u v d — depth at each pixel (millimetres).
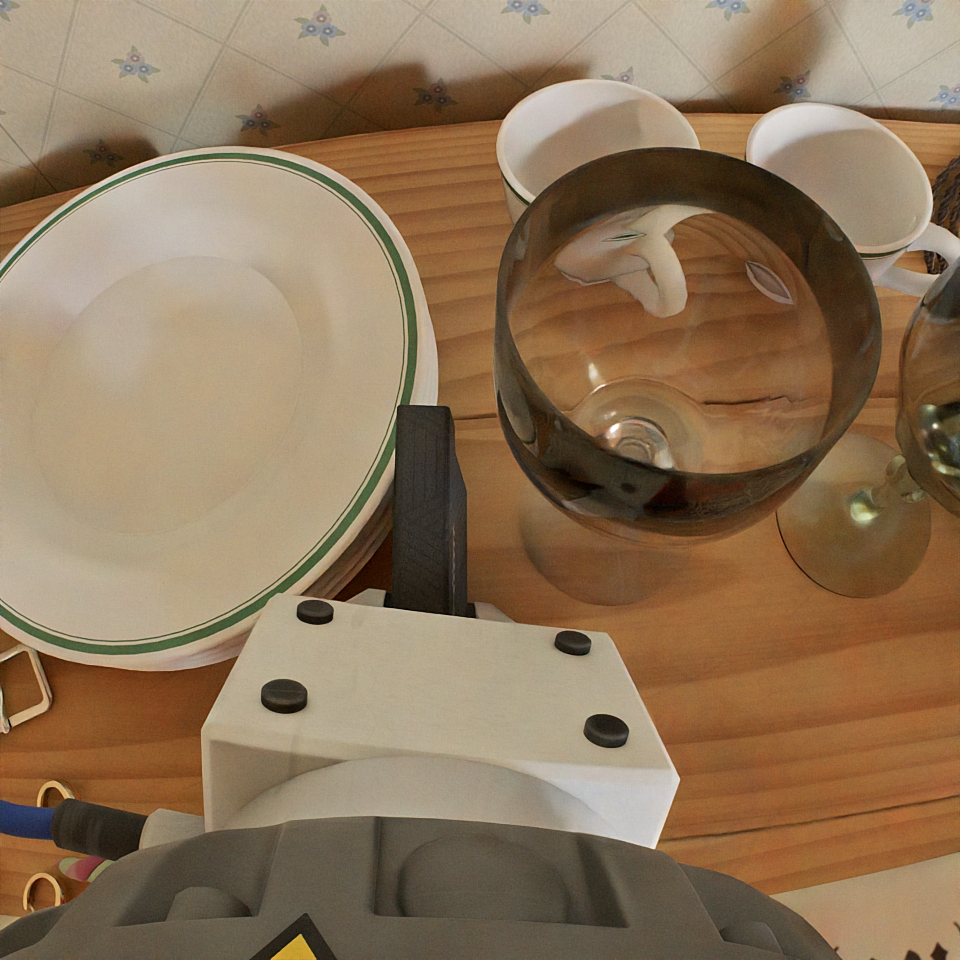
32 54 253
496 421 256
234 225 247
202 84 287
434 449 175
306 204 242
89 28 247
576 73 296
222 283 249
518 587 238
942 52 267
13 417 235
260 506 211
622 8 260
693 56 284
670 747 218
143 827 90
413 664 102
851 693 217
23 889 218
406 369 217
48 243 250
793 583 230
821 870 201
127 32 252
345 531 203
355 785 75
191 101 296
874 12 250
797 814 207
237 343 240
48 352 247
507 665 106
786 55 278
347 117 318
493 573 240
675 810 212
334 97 305
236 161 251
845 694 217
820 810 207
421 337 219
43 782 230
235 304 245
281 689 87
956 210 264
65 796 222
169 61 271
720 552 235
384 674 98
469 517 246
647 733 92
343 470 210
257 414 231
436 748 83
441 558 167
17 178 326
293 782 79
